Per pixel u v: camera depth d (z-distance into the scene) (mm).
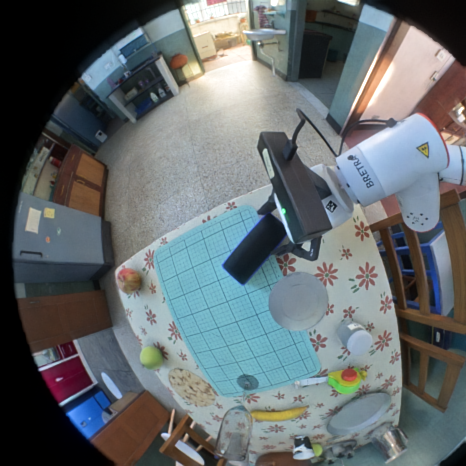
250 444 284
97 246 832
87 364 911
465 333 162
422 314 345
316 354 314
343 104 844
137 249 1086
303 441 261
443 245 360
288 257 328
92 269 800
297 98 1195
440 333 462
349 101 767
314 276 323
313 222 122
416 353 587
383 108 827
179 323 315
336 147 1149
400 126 97
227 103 1189
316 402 303
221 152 1140
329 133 1160
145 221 1102
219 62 1308
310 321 314
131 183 1129
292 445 285
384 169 127
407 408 350
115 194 1124
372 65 343
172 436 215
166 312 318
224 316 317
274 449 282
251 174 1125
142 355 248
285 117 1170
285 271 326
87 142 837
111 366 980
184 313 316
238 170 1128
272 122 1164
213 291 320
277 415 278
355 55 352
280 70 1125
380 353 313
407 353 419
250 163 1132
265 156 139
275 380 307
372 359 312
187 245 326
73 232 532
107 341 1011
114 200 1119
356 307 321
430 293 621
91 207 855
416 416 260
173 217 1104
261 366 310
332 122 1111
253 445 284
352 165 147
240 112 1176
